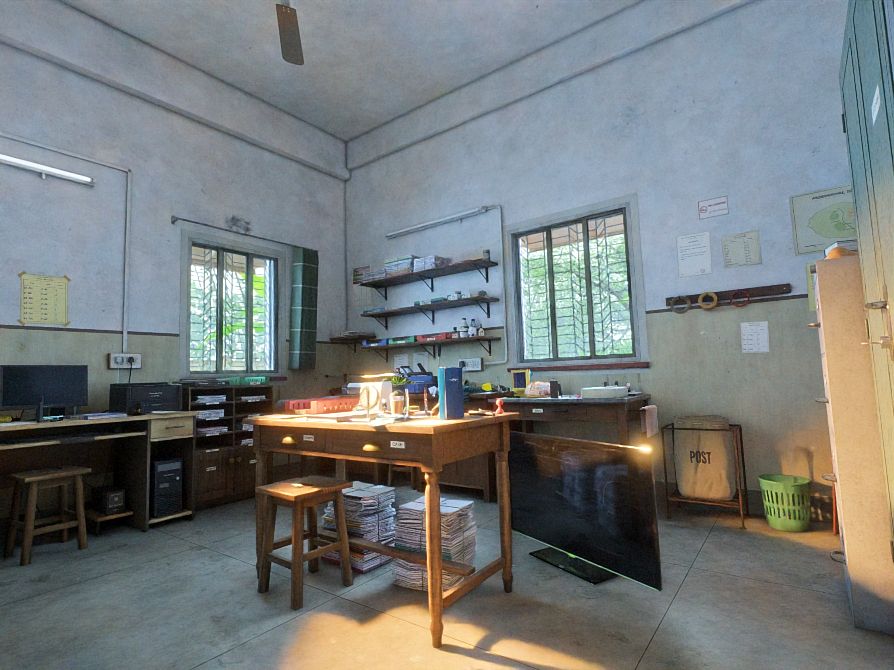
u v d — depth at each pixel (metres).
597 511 2.180
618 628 1.722
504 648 1.620
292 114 4.867
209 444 3.947
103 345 3.480
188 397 3.526
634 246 3.533
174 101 3.937
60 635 1.808
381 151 5.108
